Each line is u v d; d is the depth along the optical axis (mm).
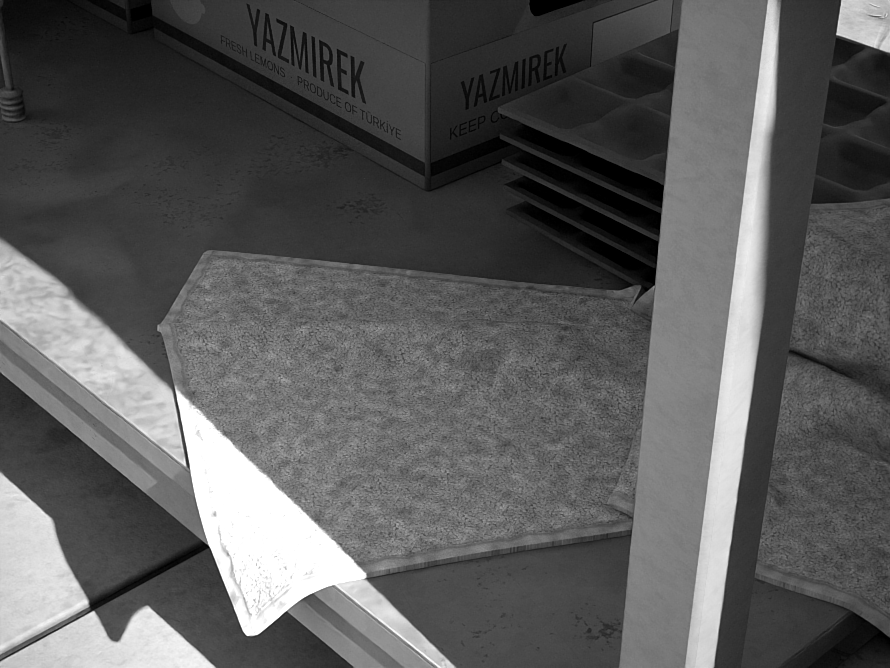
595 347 1054
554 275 1167
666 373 614
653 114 1135
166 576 1190
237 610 916
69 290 1146
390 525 928
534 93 1165
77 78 1445
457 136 1265
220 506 945
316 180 1286
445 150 1263
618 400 1019
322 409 1021
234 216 1237
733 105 540
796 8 520
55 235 1211
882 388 975
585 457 982
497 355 1047
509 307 1123
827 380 977
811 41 534
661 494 643
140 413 1024
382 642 876
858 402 958
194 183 1281
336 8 1274
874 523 932
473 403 1026
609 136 1126
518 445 992
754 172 546
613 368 1039
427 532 923
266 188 1275
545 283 1158
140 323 1111
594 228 1133
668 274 593
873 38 2034
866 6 2122
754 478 639
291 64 1352
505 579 897
